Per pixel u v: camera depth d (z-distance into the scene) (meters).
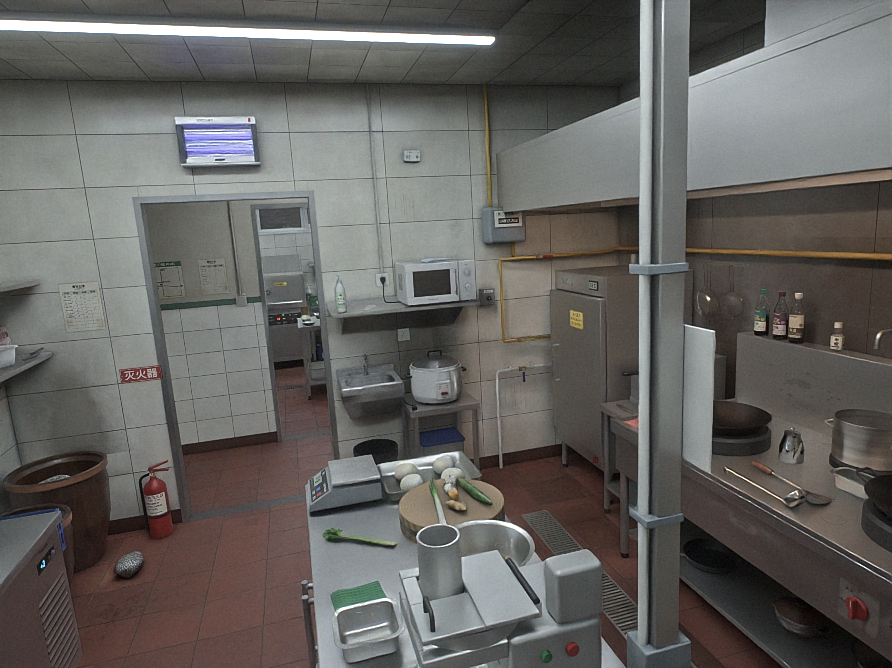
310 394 6.465
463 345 4.152
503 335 4.141
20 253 3.302
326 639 1.486
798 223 2.827
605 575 2.977
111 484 3.640
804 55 1.593
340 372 3.917
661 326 0.944
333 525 2.067
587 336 3.627
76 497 3.170
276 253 8.451
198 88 3.418
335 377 3.930
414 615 1.165
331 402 3.947
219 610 2.875
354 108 3.681
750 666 2.328
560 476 4.162
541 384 4.381
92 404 3.535
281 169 3.619
